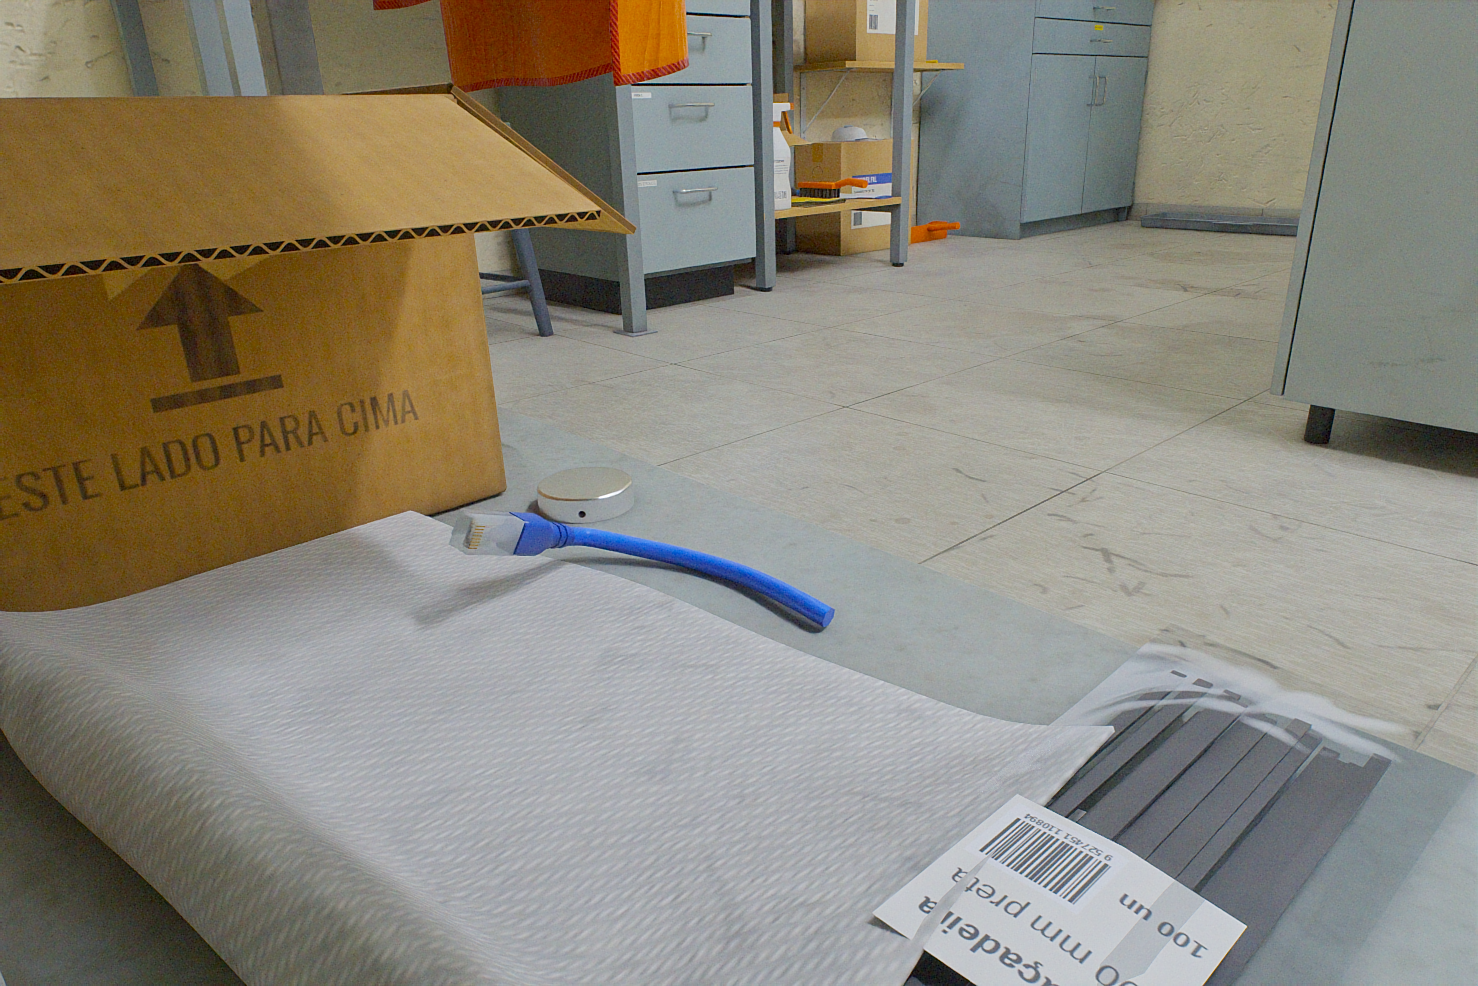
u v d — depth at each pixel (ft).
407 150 0.956
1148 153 12.731
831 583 1.037
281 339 1.057
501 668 0.878
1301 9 11.038
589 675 0.862
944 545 3.460
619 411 5.187
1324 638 2.785
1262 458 4.206
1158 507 3.728
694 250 7.819
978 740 0.751
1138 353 6.054
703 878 0.617
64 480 0.946
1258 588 3.084
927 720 0.786
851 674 0.854
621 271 6.924
